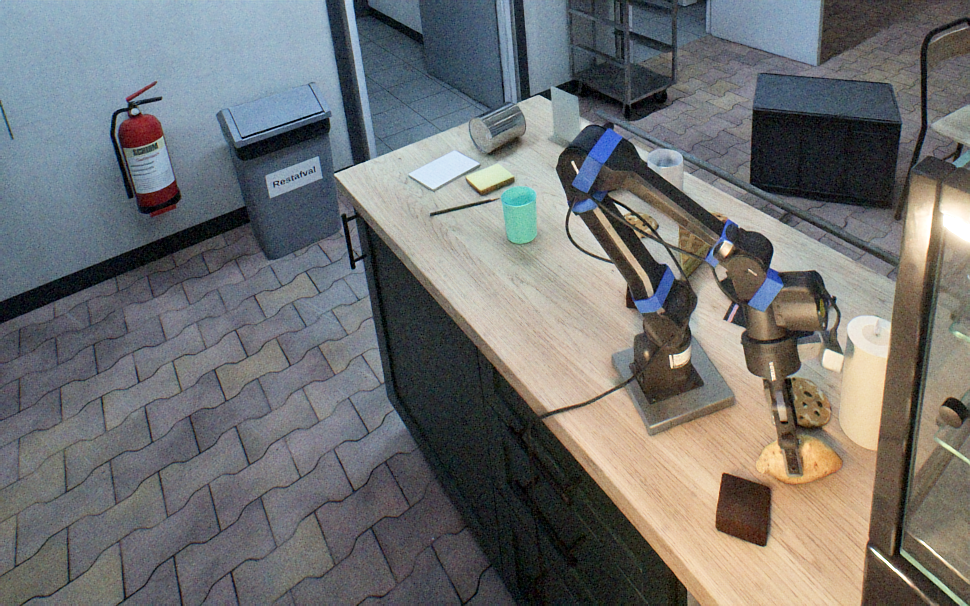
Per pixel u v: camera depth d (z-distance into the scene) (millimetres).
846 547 840
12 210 2475
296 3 2963
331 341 2350
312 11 3016
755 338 932
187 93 2760
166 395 2177
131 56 2605
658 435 990
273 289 2615
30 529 1820
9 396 2221
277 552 1712
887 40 4663
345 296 2559
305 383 2188
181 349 2354
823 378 1068
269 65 2946
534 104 2043
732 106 3864
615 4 4127
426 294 1491
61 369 2308
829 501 891
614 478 933
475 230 1475
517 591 1448
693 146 3471
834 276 1281
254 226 2830
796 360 917
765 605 787
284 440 2000
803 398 1023
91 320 2514
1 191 2443
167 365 2291
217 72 2816
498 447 1339
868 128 2808
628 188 971
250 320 2465
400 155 1796
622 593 1054
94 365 2313
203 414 2101
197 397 2162
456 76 4222
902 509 638
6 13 2341
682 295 1032
